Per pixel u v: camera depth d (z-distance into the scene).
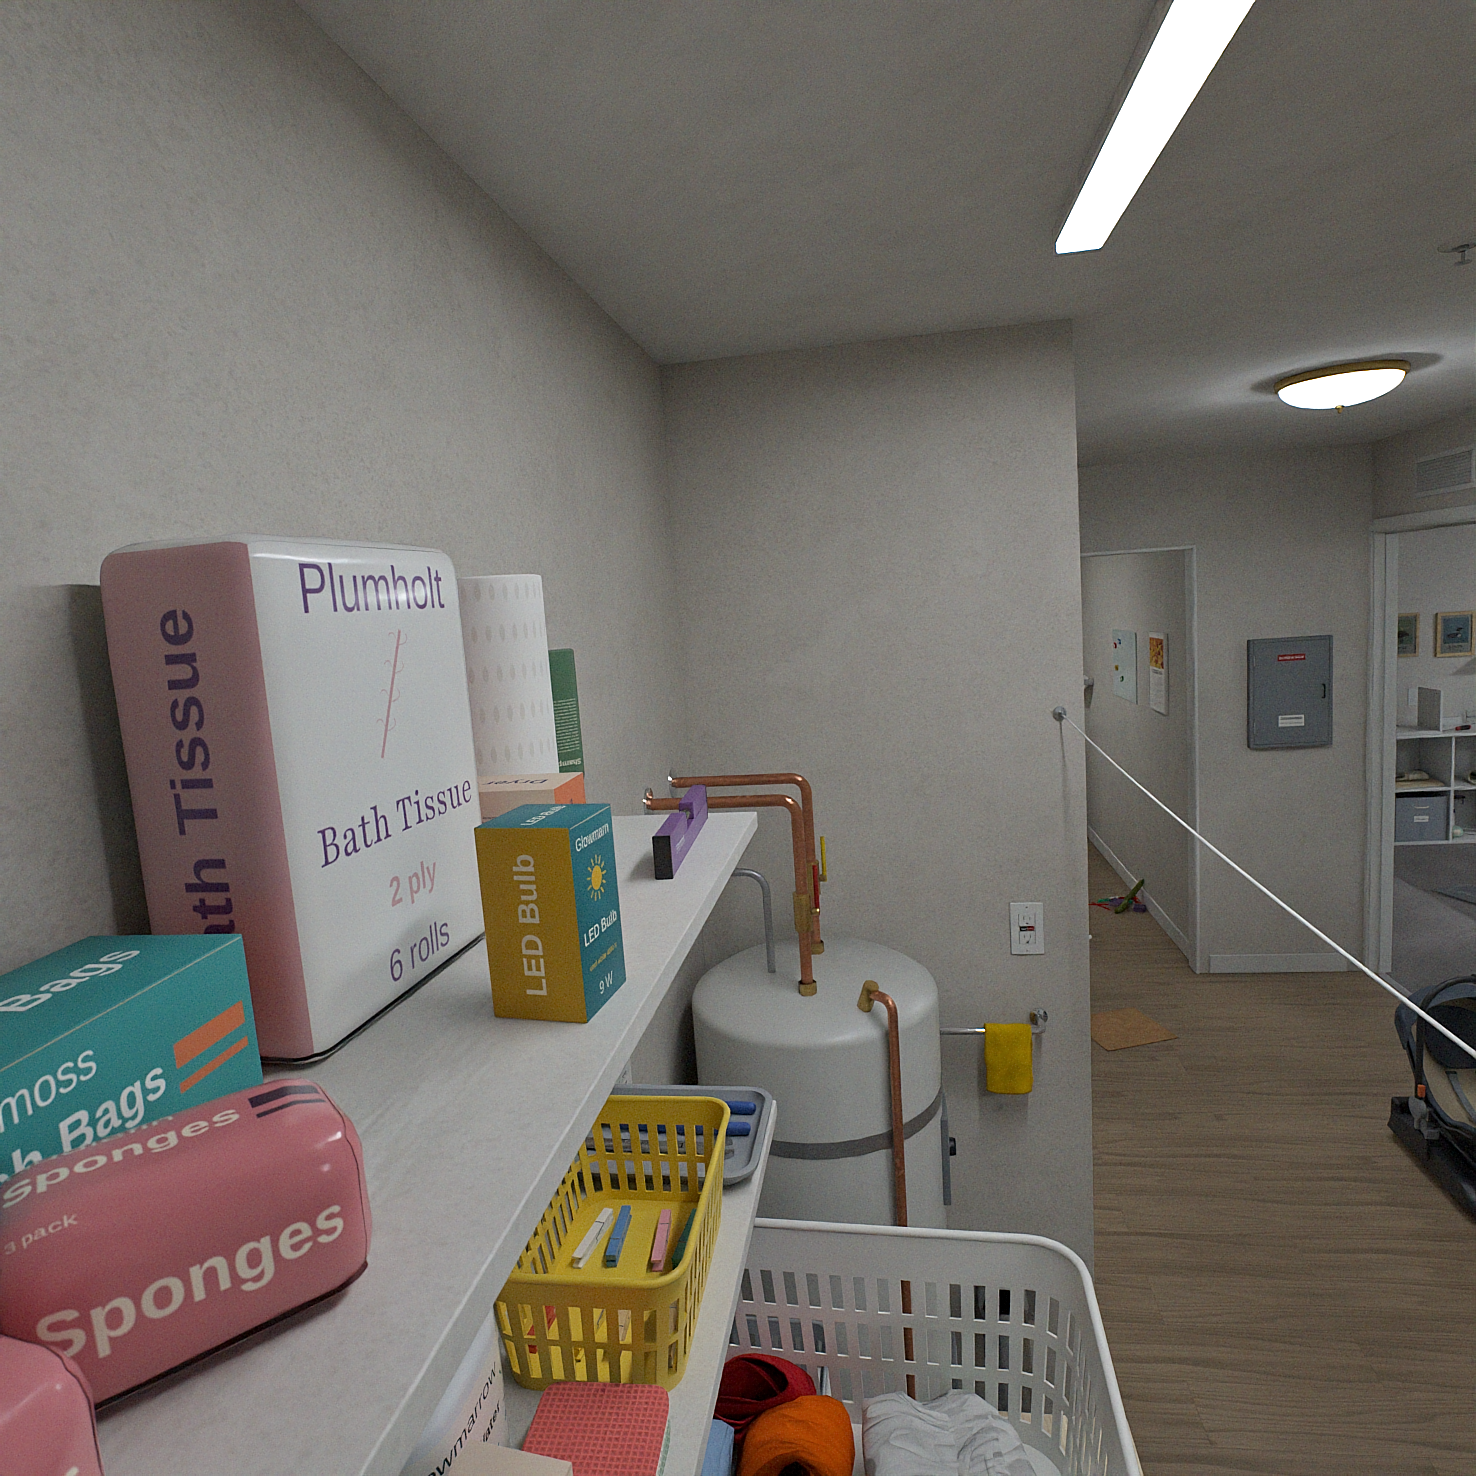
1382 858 4.230
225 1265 0.298
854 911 2.041
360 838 0.551
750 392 1.939
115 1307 0.279
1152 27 0.835
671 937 0.688
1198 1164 3.012
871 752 1.991
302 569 0.511
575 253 1.313
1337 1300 2.399
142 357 0.569
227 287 0.648
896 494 1.916
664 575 1.914
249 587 0.480
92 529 0.526
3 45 0.481
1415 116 1.070
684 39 0.831
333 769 0.529
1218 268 1.573
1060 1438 1.043
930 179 1.156
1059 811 1.942
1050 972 1.987
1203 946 4.449
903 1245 1.105
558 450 1.316
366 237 0.834
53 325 0.506
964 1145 2.067
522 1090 0.477
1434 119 1.080
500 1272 0.358
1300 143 1.121
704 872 0.851
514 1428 0.685
